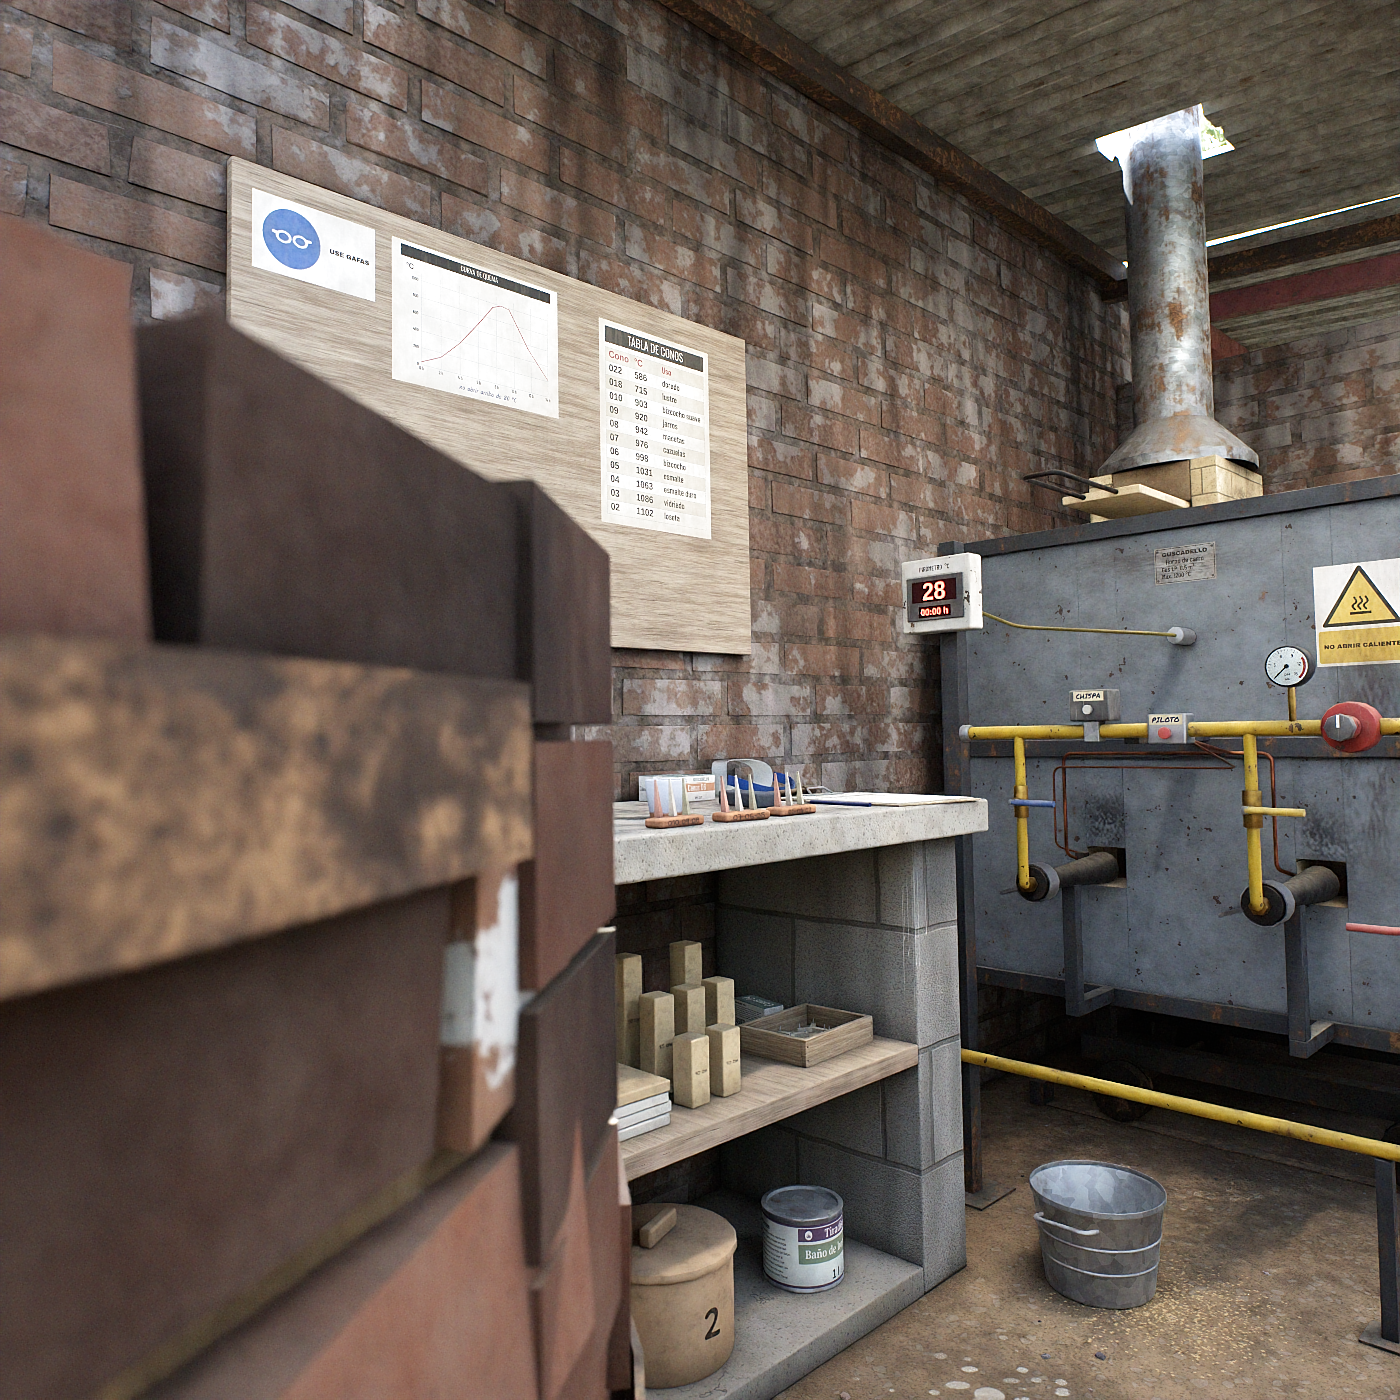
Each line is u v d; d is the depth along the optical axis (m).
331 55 1.715
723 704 2.292
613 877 0.351
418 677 0.178
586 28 2.101
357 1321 0.172
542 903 0.252
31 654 0.109
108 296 0.130
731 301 2.369
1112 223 3.419
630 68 2.181
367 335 1.713
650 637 2.115
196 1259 0.146
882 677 2.700
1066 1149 2.485
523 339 1.930
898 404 2.811
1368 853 2.050
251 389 0.153
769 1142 2.113
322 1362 0.162
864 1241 1.944
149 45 1.521
